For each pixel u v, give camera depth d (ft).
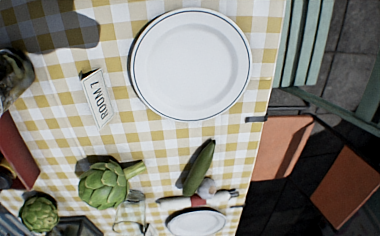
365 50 3.588
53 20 0.801
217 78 1.055
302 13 1.767
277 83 2.224
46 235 1.615
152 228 1.988
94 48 0.911
